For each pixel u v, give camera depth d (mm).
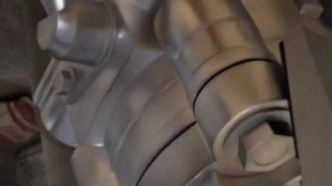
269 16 176
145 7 185
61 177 538
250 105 143
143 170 169
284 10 179
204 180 156
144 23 181
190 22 162
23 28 581
